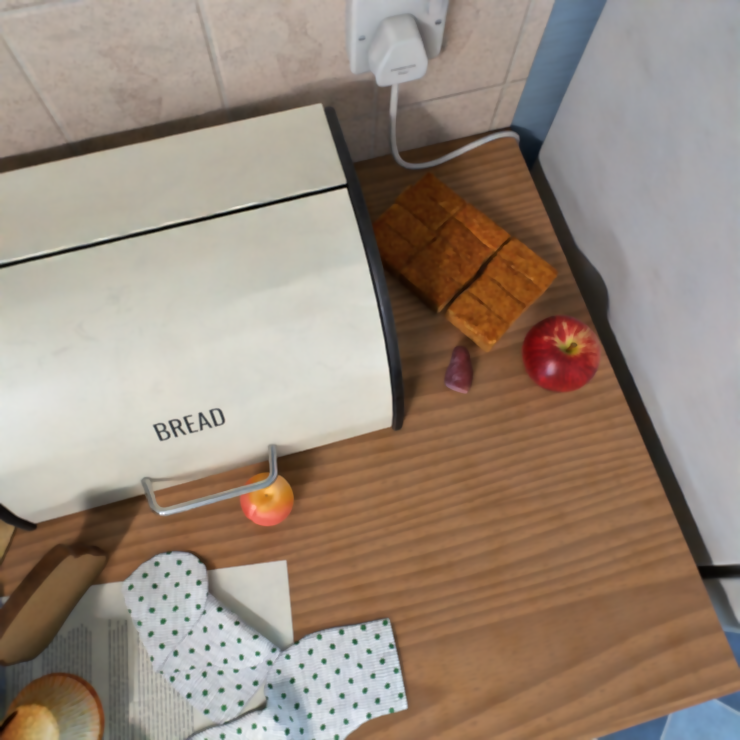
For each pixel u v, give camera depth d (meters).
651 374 0.682
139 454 0.566
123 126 0.609
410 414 0.670
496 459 0.656
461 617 0.609
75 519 0.632
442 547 0.629
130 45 0.529
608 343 0.755
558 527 0.636
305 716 0.578
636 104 0.590
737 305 0.529
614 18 0.589
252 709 0.582
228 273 0.525
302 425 0.595
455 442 0.661
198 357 0.531
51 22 0.491
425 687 0.590
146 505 0.637
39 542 0.625
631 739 1.393
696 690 0.593
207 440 0.575
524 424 0.668
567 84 0.747
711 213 0.531
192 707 0.582
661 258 0.613
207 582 0.604
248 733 0.573
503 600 0.615
